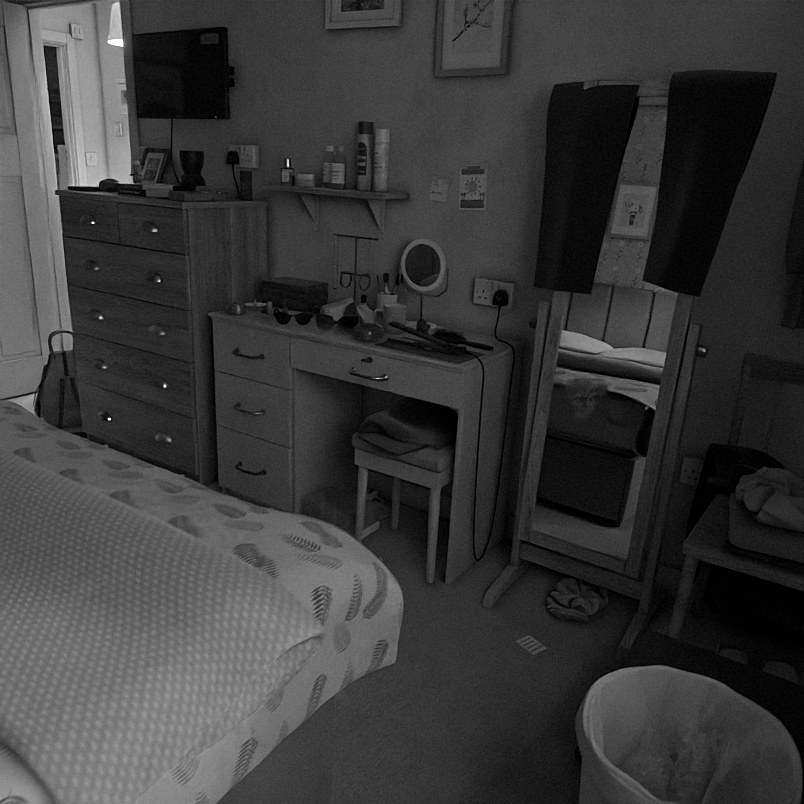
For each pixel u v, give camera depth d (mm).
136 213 2787
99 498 1297
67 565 1139
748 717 1302
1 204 3699
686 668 1703
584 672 2008
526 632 2170
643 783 1424
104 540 1161
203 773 1046
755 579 2143
